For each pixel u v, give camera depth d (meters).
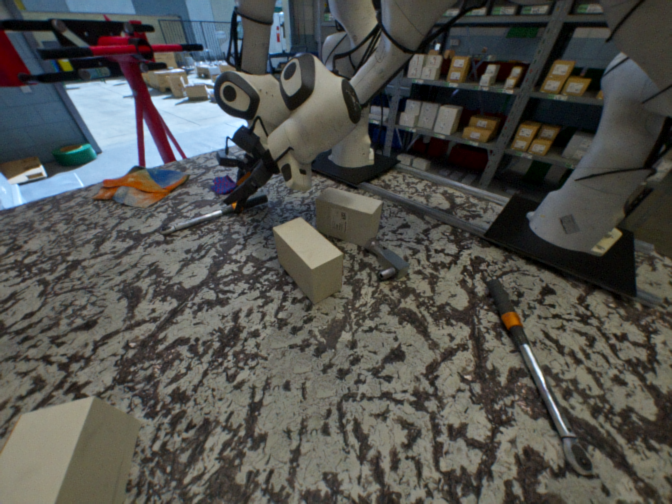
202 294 0.497
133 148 3.287
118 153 3.144
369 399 0.354
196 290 0.504
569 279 0.534
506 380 0.374
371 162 0.940
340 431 0.325
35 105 2.643
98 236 0.639
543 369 0.387
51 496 0.203
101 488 0.248
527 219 0.666
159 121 1.335
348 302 0.484
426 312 0.468
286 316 0.459
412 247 0.613
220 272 0.544
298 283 0.508
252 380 0.373
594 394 0.359
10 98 2.500
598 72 1.710
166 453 0.305
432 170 2.484
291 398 0.354
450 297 0.495
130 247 0.606
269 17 0.536
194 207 0.750
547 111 3.488
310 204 0.767
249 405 0.347
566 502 0.273
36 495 0.203
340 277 0.482
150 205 0.755
